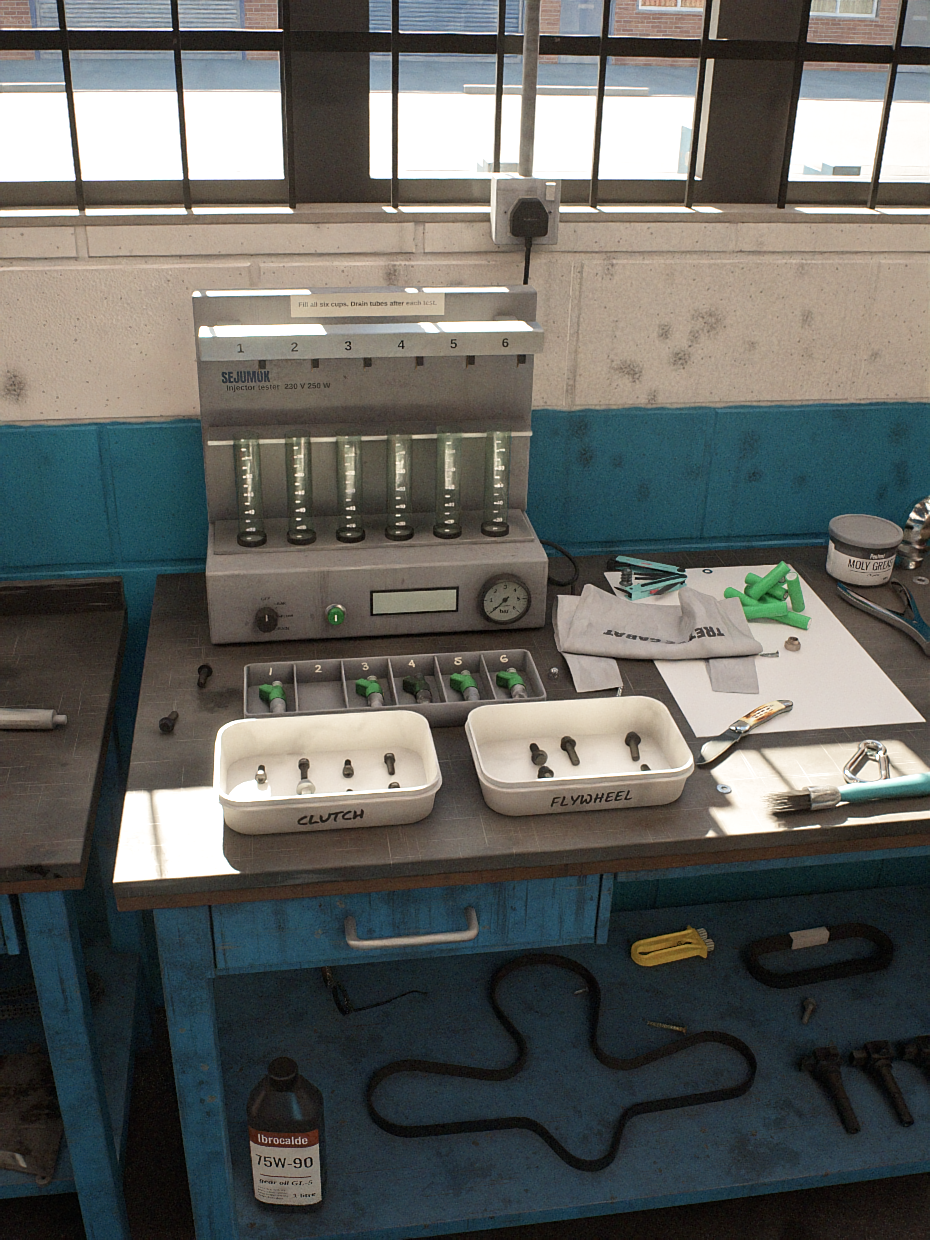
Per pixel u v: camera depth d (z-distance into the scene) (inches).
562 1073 75.51
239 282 66.63
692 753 57.46
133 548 72.89
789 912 88.88
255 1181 65.58
